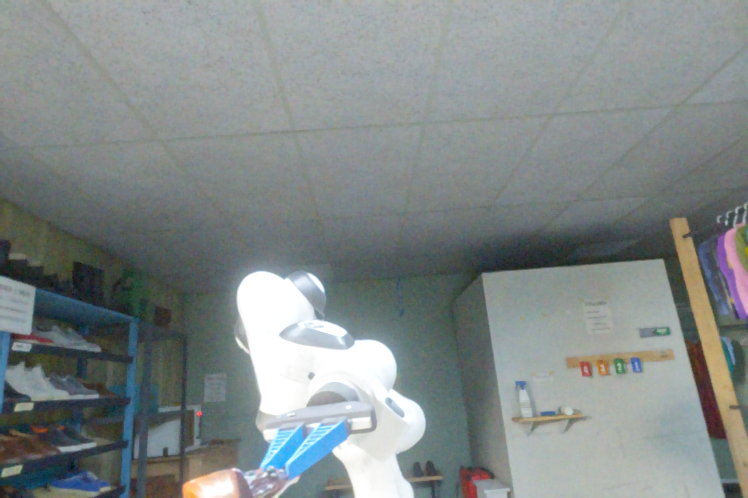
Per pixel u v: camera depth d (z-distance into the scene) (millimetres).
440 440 4965
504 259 5058
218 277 4776
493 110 2219
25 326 2187
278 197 2978
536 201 3438
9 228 2715
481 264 5189
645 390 3731
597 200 3517
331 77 1886
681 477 3568
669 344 3829
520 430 3635
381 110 2140
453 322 5296
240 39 1649
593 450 3606
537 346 3806
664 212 3940
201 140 2260
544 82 2041
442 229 3879
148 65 1737
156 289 4652
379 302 5341
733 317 2553
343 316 5292
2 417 2599
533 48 1822
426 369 5155
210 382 5079
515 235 4221
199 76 1817
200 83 1857
